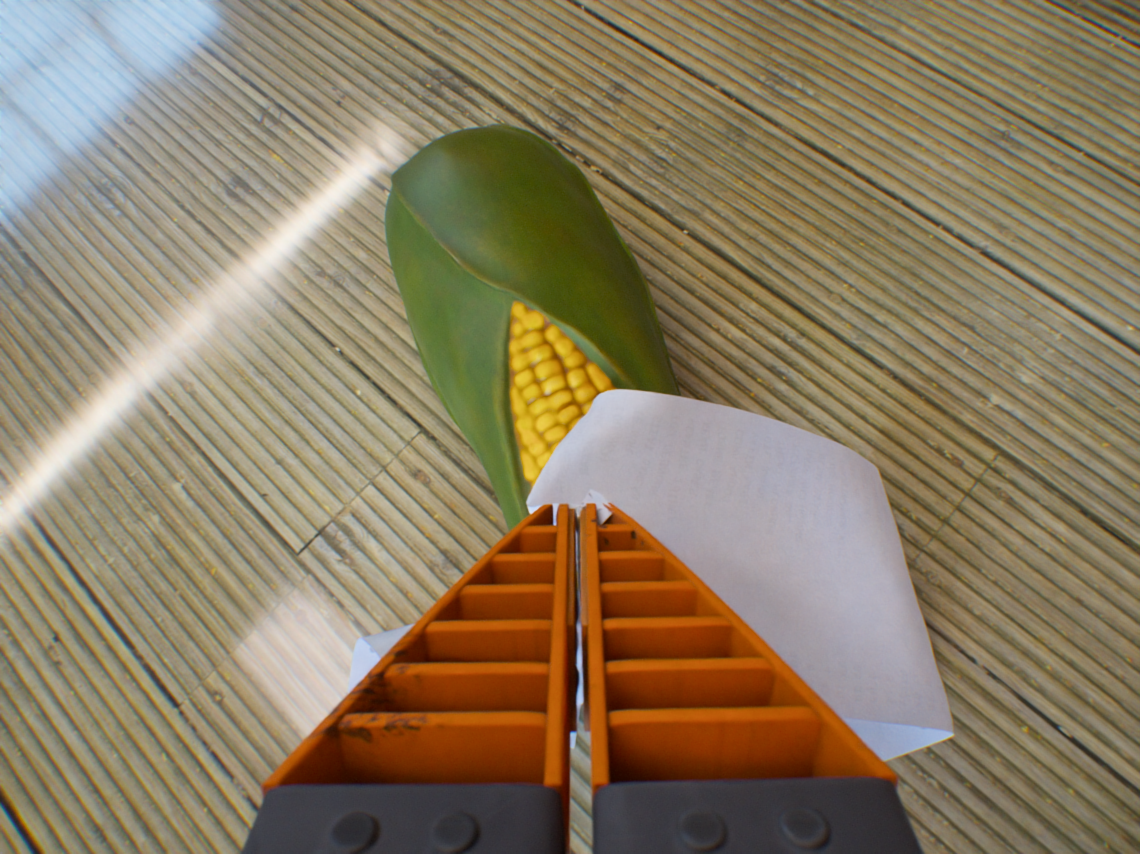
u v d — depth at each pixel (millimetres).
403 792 79
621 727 89
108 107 297
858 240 241
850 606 176
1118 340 220
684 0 283
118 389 251
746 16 277
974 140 249
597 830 76
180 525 232
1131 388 215
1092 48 257
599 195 257
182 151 285
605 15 285
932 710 175
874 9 272
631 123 266
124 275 267
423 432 234
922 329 228
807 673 167
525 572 124
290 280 259
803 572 174
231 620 220
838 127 256
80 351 258
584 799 194
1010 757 187
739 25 276
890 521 190
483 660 108
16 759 213
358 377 243
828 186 249
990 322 227
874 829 73
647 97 269
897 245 239
